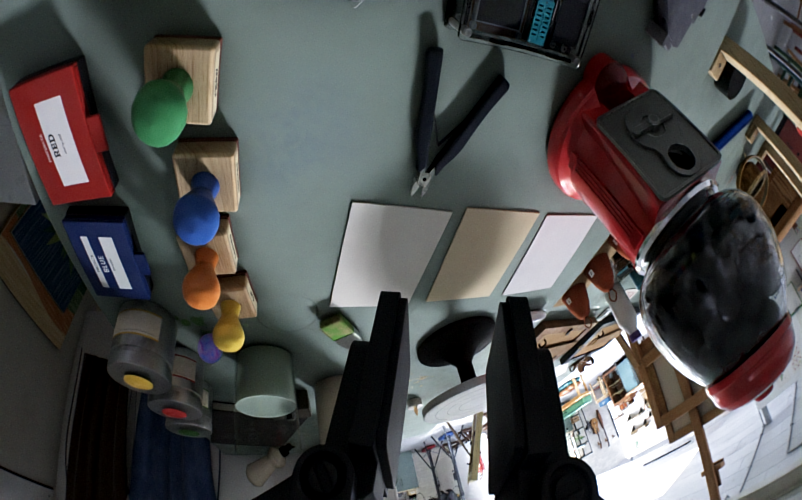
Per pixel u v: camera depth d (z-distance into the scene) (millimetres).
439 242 352
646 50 212
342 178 266
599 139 221
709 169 151
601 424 8288
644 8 181
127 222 221
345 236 312
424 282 399
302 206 276
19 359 523
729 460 2005
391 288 389
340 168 258
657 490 4027
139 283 261
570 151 259
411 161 269
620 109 210
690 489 2262
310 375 524
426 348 517
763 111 344
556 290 512
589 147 237
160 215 239
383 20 181
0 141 174
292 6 161
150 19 134
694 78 237
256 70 184
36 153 135
